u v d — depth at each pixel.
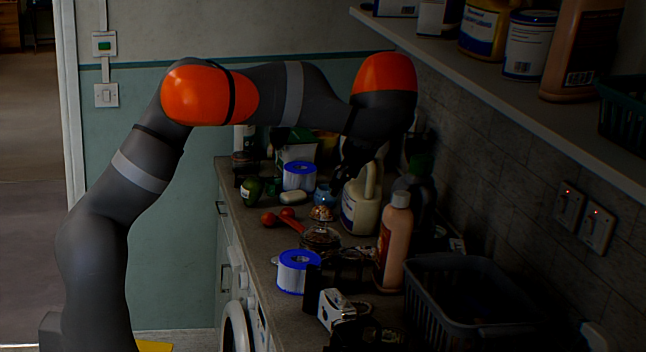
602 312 1.485
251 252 2.080
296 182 2.391
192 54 2.565
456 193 2.113
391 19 2.088
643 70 1.359
